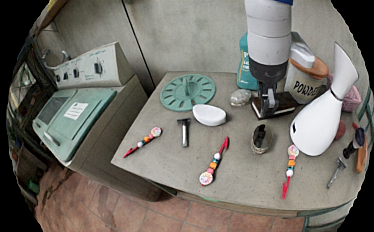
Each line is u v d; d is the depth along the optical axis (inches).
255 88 16.65
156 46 21.04
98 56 19.34
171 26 17.62
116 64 18.74
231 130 14.00
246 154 12.06
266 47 6.72
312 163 9.76
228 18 14.61
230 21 14.85
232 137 13.47
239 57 18.51
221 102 16.73
